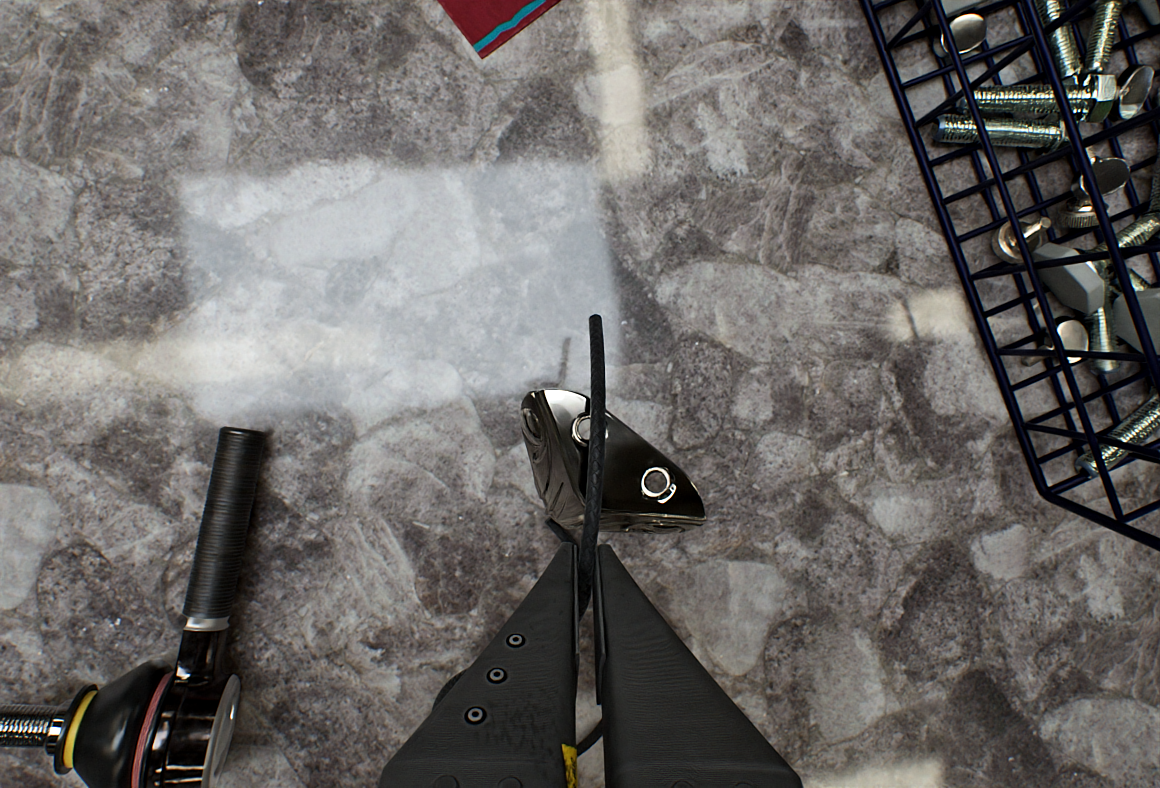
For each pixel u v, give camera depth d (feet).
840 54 1.047
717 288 1.043
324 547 1.006
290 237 0.988
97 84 0.960
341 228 0.994
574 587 0.614
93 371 0.971
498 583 1.029
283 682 1.007
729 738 0.472
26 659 0.976
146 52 0.964
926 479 1.080
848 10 1.046
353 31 0.987
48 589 0.975
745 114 1.038
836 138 1.051
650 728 0.476
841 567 1.073
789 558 1.065
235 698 0.971
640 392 1.038
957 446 1.083
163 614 0.989
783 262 1.050
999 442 1.089
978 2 0.956
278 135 0.982
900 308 1.068
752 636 1.064
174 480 0.985
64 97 0.957
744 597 1.061
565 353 1.026
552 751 0.456
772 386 1.055
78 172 0.961
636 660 0.533
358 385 1.002
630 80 1.022
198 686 0.898
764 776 0.448
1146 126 1.093
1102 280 0.955
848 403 1.066
